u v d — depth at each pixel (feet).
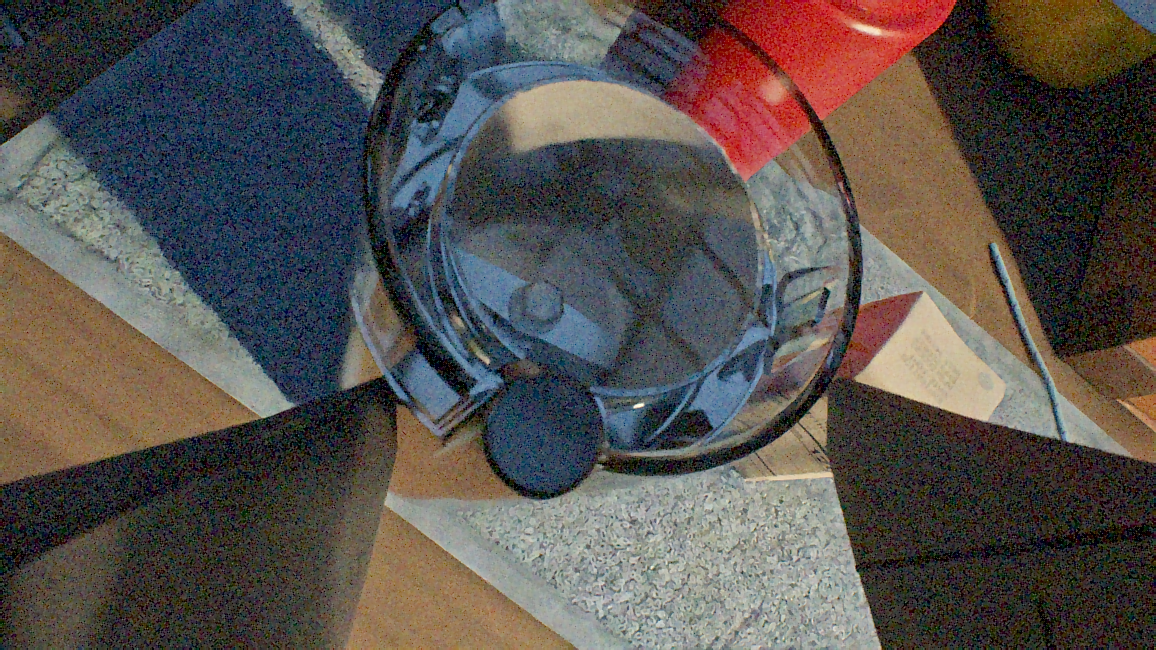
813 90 0.446
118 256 0.705
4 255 0.682
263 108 0.799
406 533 0.741
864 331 0.614
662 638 0.792
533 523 0.777
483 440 0.238
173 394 0.700
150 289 0.707
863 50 0.407
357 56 0.858
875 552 0.274
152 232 0.722
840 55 0.411
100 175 0.720
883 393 0.284
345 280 0.343
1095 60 1.205
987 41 1.351
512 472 0.236
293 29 0.839
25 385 0.659
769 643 0.835
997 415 1.068
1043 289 1.207
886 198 1.134
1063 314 1.208
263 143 0.788
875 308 0.635
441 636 0.725
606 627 0.773
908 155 1.181
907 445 0.247
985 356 1.093
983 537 0.202
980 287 1.154
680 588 0.815
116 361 0.691
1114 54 1.186
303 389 0.731
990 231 1.201
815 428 0.669
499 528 0.762
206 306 0.721
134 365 0.695
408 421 0.347
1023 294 1.186
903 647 0.252
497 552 0.754
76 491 0.171
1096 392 1.182
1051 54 1.225
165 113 0.759
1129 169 1.318
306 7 0.853
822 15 0.386
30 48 0.743
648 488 0.836
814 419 0.659
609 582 0.788
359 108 0.840
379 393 0.316
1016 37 1.250
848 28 0.391
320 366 0.743
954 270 1.143
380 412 0.317
